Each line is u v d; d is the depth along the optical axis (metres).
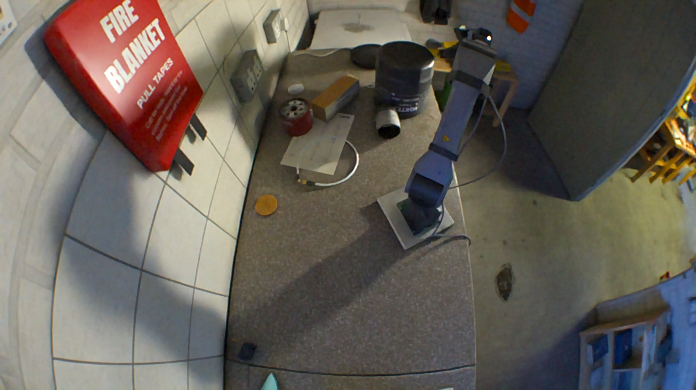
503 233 1.497
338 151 0.738
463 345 0.475
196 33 0.384
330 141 0.758
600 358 0.873
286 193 0.683
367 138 0.756
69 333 0.125
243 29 0.584
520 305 1.263
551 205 1.557
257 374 0.467
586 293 1.201
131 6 0.173
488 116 1.990
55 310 0.114
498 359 1.125
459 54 0.400
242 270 0.588
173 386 0.285
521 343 1.146
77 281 0.161
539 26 1.235
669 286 0.450
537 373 1.022
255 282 0.573
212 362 0.428
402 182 0.679
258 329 0.519
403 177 0.686
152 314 0.290
